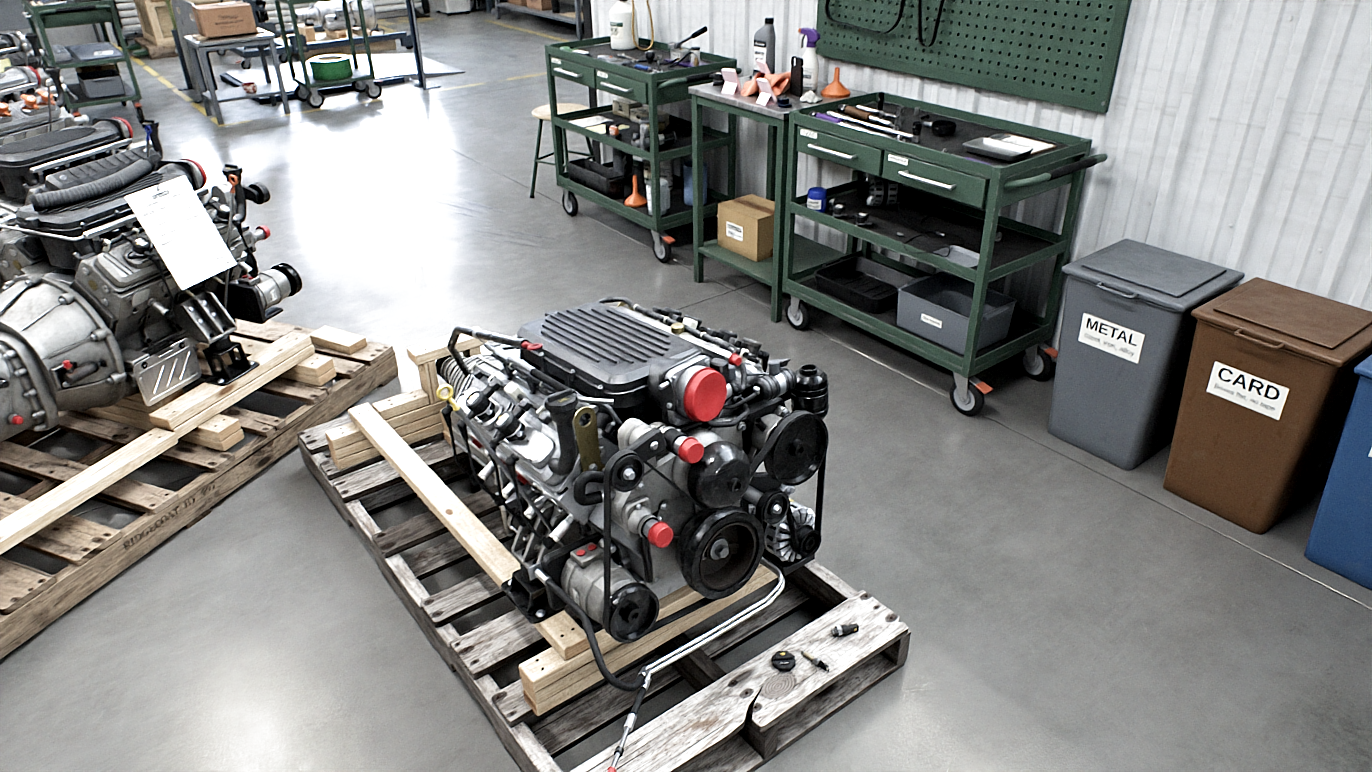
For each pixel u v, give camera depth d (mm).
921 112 3565
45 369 2626
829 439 3186
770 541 2091
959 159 2933
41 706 2232
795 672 2115
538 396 2049
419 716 2189
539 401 2027
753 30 4296
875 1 3666
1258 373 2536
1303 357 2417
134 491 2759
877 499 2890
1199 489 2809
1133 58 2949
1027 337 3342
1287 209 2726
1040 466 3030
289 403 3451
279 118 7207
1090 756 2066
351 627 2445
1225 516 2772
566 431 1722
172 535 2789
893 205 3660
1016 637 2379
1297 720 2141
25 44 5101
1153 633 2383
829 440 3181
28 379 2622
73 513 2890
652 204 4407
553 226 5038
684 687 2253
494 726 2112
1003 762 2055
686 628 2228
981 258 2986
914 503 2869
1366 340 2437
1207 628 2396
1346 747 2076
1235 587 2525
